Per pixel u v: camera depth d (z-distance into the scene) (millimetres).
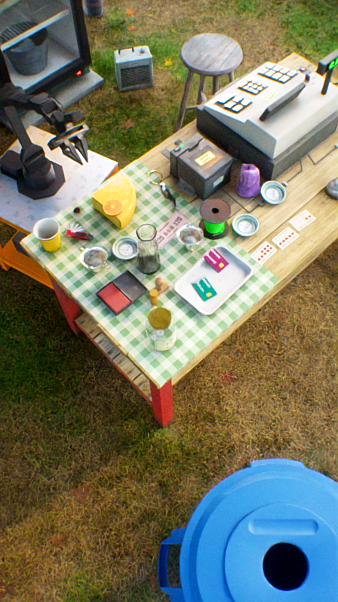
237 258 1883
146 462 2310
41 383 2496
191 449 2336
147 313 1810
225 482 1597
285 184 2039
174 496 2249
